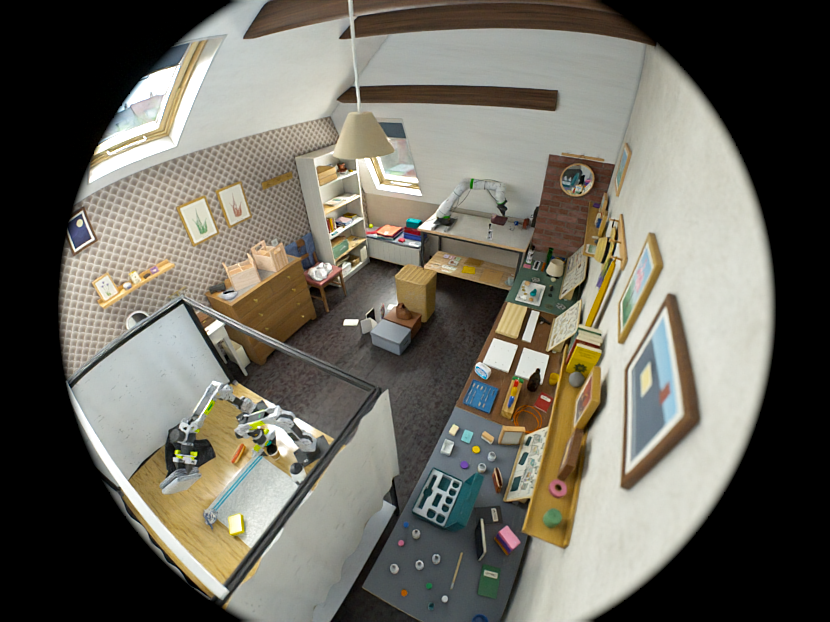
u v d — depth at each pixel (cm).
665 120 116.7
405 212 482.0
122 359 153.1
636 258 123.2
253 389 313.8
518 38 225.0
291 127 335.8
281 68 218.1
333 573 124.5
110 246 211.2
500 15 171.1
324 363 134.1
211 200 280.3
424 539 147.8
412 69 286.4
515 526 150.8
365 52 271.5
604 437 96.1
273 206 348.4
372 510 153.0
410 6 120.6
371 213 513.8
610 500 72.2
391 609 174.3
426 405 297.0
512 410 198.0
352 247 458.0
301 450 185.0
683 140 88.9
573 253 355.6
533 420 199.3
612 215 225.5
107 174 182.6
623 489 67.3
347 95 334.5
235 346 337.3
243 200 309.9
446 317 397.3
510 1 104.9
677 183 89.8
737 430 34.6
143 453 173.7
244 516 154.1
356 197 431.7
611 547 60.1
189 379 195.4
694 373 53.4
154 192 231.5
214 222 287.9
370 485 135.4
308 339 370.8
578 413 122.6
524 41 225.2
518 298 298.9
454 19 183.5
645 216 124.1
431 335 371.9
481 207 417.5
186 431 149.8
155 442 179.5
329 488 103.2
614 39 192.3
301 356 137.5
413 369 331.8
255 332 150.5
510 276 423.4
